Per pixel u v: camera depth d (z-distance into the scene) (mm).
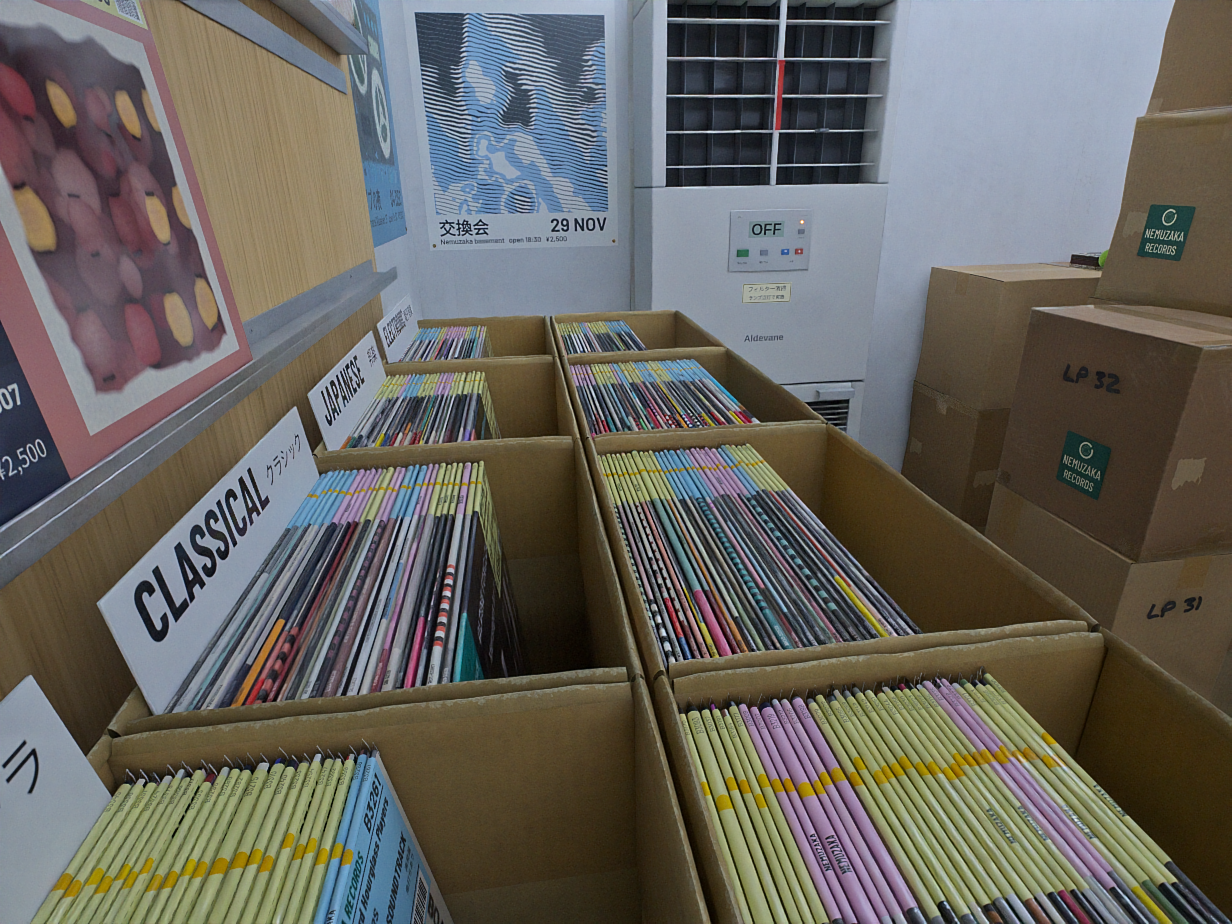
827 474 684
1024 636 364
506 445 638
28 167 323
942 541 497
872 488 595
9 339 296
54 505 300
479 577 480
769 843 260
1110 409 1128
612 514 495
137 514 435
